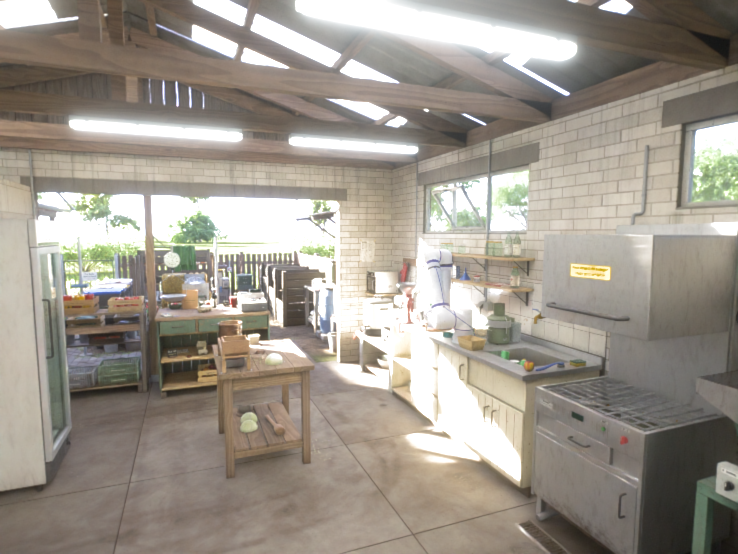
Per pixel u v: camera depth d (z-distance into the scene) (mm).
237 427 3802
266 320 5353
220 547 2658
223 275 11635
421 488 3277
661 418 2380
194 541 2710
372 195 6419
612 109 3151
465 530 2814
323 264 9947
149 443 3974
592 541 2715
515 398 3146
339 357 6464
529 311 3977
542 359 3598
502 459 3271
